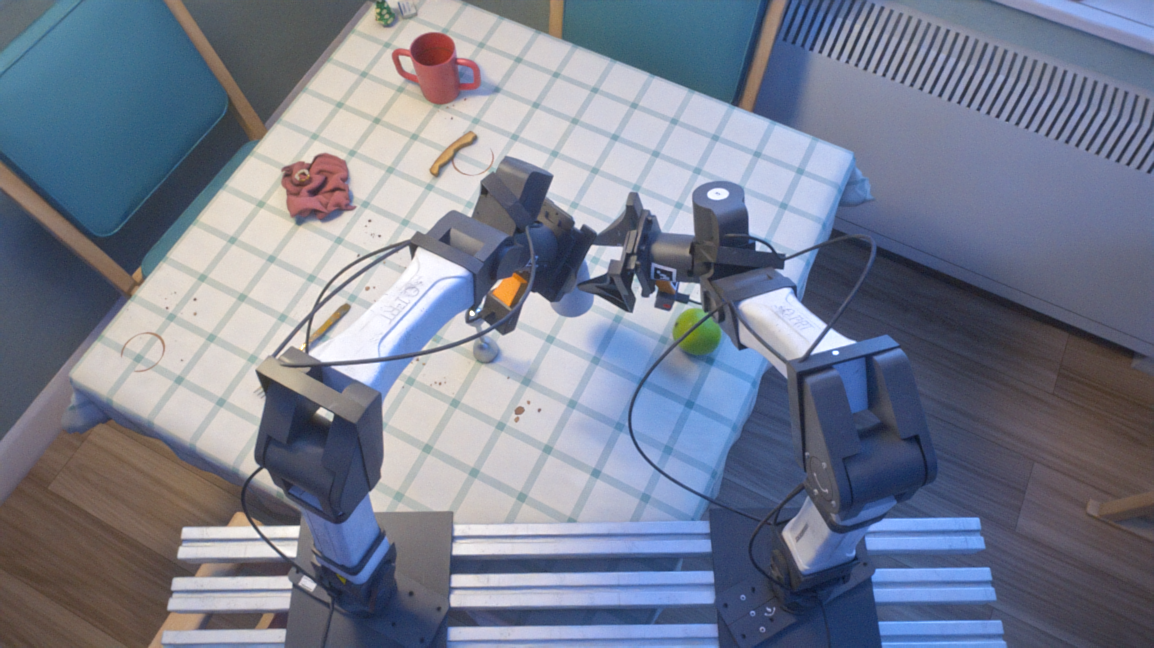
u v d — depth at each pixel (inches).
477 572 42.52
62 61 51.72
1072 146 58.76
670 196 52.34
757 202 52.12
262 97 83.42
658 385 46.88
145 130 58.52
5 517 72.92
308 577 36.49
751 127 54.64
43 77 51.08
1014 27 58.89
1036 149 60.44
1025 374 78.41
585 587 40.94
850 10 63.96
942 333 80.26
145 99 57.53
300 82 87.79
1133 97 57.81
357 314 48.86
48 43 50.77
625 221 39.55
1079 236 65.52
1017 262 71.31
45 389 73.03
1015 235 68.72
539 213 38.38
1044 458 74.93
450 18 58.85
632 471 44.76
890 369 26.92
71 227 57.84
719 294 34.91
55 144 53.31
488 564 42.69
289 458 27.20
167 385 46.98
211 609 40.29
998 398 77.39
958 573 40.91
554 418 46.06
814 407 26.62
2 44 56.53
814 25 61.85
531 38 58.02
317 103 55.62
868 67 61.57
